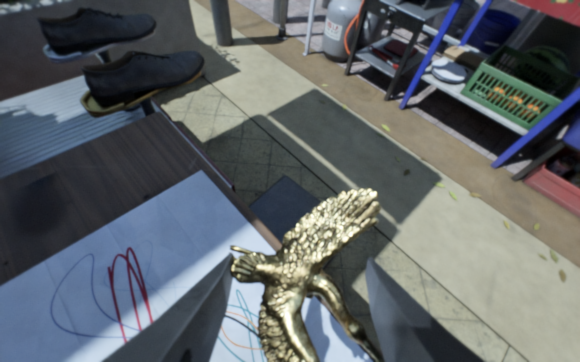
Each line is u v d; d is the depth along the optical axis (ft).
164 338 0.221
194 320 0.248
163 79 2.139
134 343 0.216
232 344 0.668
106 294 0.709
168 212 0.862
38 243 0.775
